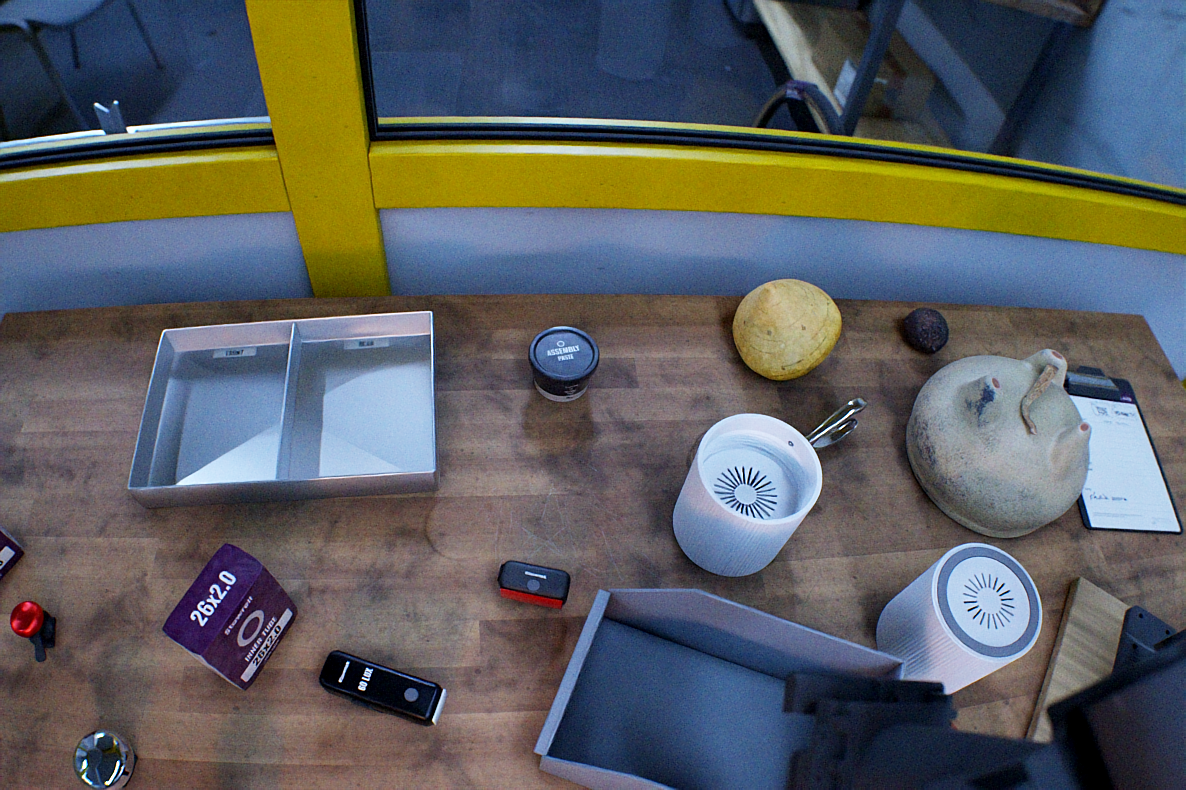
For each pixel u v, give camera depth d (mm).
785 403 822
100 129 2207
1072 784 219
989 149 2069
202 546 652
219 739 559
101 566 625
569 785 578
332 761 564
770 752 604
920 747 300
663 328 863
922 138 2278
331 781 555
